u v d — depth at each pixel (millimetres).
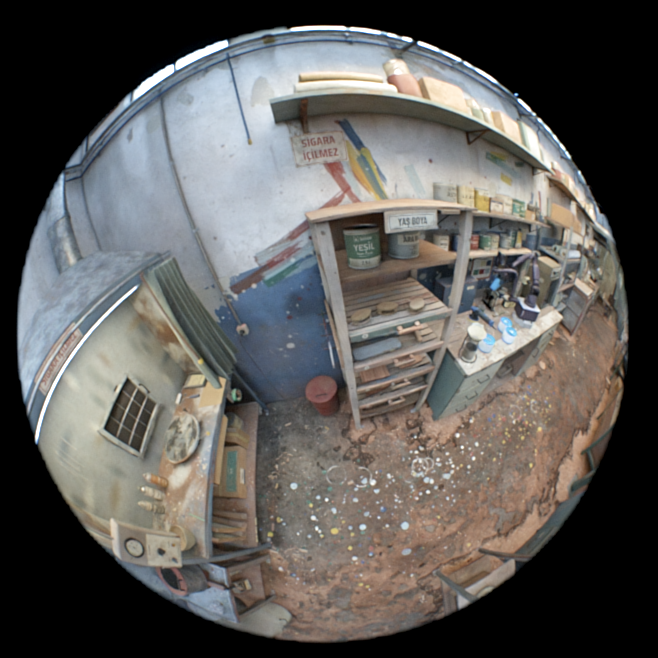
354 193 869
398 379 1129
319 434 1674
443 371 1218
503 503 608
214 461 873
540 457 670
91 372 499
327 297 1210
